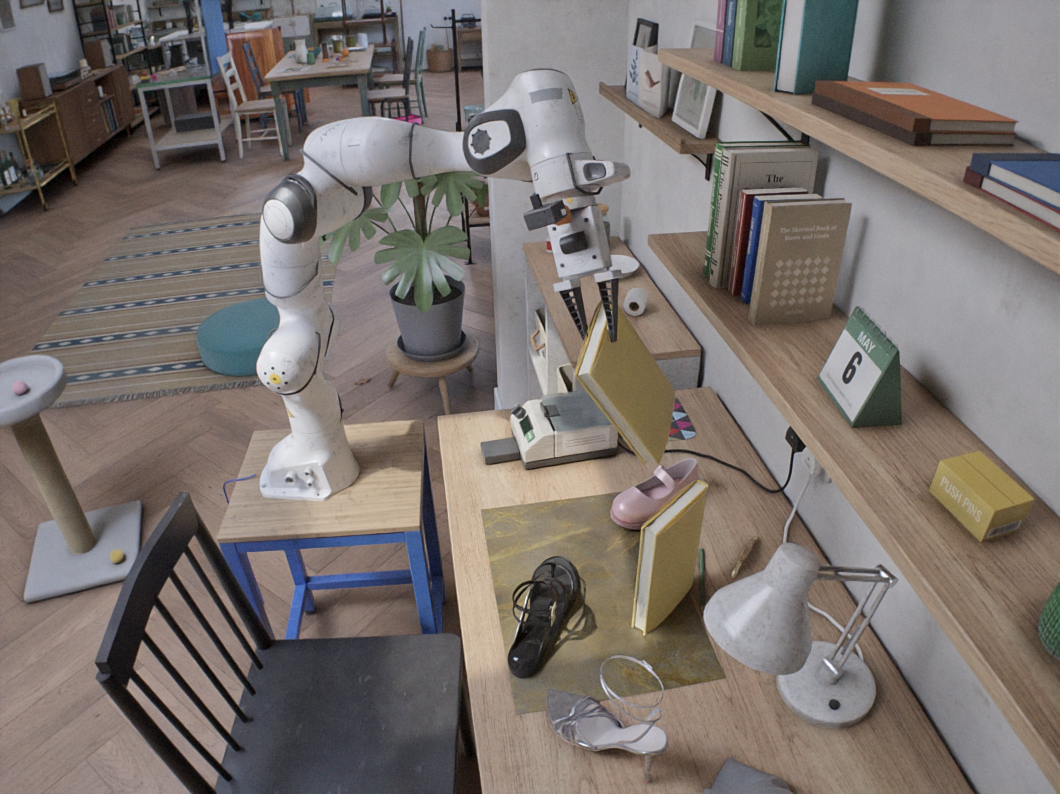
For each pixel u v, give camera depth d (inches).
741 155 44.57
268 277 52.21
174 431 114.40
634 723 40.43
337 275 164.41
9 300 159.58
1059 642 23.32
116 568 87.28
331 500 61.72
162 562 45.75
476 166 40.11
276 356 52.85
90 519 94.78
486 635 45.83
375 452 67.27
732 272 48.01
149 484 103.26
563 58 84.55
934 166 25.27
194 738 45.09
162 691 74.04
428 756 50.33
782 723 40.06
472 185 95.01
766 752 38.58
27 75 218.34
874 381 34.68
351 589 86.95
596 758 38.64
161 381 126.95
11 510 97.92
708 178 65.78
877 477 32.62
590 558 51.30
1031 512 30.29
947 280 36.31
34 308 155.18
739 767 37.37
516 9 80.57
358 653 57.88
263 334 128.61
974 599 26.37
